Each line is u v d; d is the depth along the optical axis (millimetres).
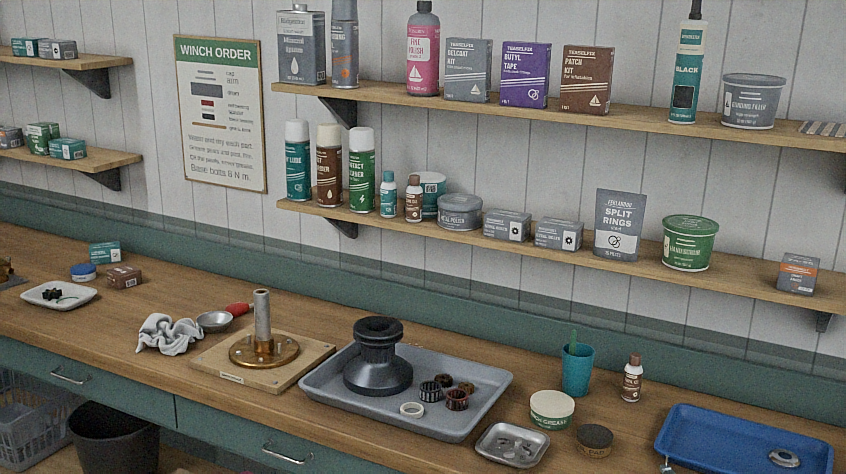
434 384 1741
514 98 1622
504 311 1958
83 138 2548
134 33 2312
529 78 1596
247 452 1802
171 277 2369
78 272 2306
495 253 1951
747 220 1645
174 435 2767
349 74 1809
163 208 2465
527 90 1605
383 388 1720
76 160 2344
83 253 2549
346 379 1754
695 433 1613
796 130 1439
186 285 2312
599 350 1865
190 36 2205
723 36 1567
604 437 1539
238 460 2642
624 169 1738
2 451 2654
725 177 1642
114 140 2482
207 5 2155
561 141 1788
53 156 2368
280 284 2289
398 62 1927
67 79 2504
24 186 2766
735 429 1622
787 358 1688
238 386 1765
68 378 1991
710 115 1573
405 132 1974
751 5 1527
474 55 1638
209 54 2191
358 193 1879
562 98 1574
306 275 2232
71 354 1957
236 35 2137
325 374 1790
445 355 1841
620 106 1657
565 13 1701
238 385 1769
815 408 1665
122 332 2011
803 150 1557
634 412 1693
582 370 1718
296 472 1743
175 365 1852
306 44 1827
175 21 2225
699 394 1771
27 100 2625
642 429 1631
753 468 1503
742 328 1715
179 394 1802
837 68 1489
